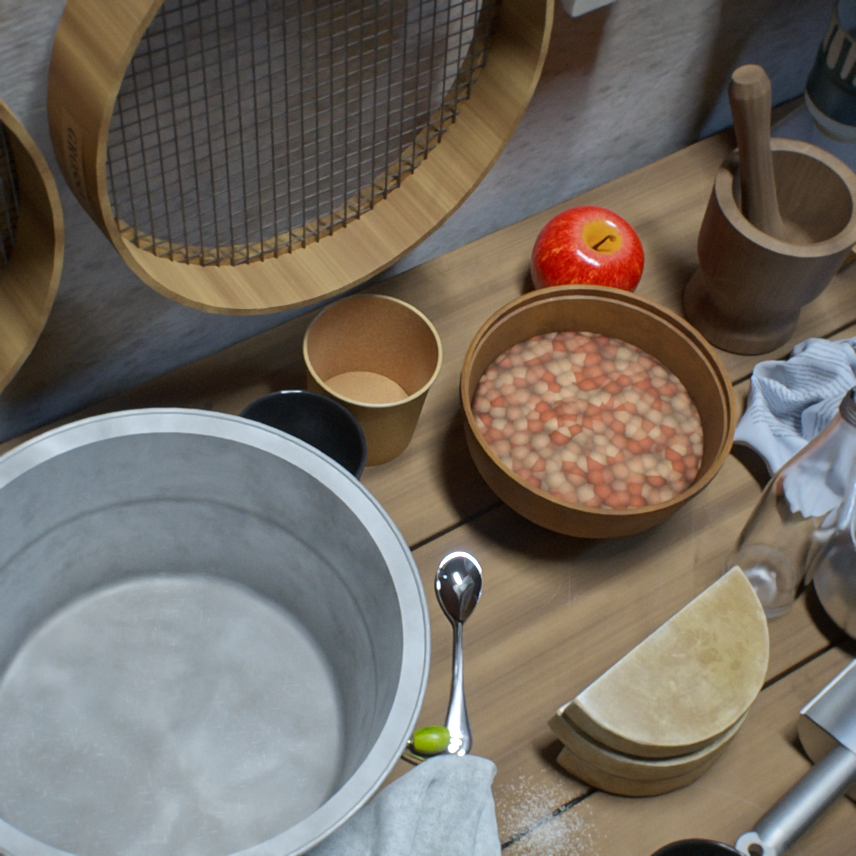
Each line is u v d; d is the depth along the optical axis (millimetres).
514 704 1038
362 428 1073
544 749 1024
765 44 1316
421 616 908
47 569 997
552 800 1007
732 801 1022
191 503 1002
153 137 981
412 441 1136
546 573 1092
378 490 1111
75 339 1091
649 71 1246
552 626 1071
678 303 1233
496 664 1051
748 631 990
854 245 1236
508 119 1016
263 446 956
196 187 953
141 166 919
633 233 1180
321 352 1112
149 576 1050
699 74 1292
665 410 1116
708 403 1109
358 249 1041
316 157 994
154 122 971
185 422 958
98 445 948
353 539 953
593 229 1176
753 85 1069
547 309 1124
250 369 1151
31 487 940
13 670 1007
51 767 978
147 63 931
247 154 960
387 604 932
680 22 1219
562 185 1302
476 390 1107
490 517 1110
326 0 976
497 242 1243
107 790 974
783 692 1068
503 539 1102
